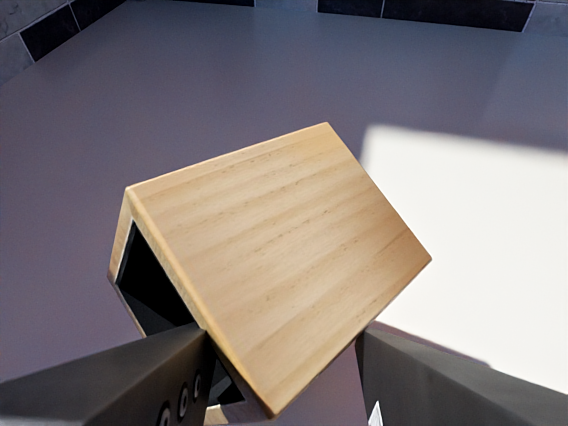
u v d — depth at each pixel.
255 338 0.105
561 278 0.284
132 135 0.416
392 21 0.611
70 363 0.060
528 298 0.273
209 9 0.660
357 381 0.237
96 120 0.437
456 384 0.061
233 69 0.511
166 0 0.696
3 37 0.487
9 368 0.246
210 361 0.115
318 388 0.235
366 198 0.157
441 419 0.065
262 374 0.101
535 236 0.311
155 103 0.458
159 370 0.061
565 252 0.300
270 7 0.657
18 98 0.475
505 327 0.259
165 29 0.607
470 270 0.290
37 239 0.319
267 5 0.655
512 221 0.323
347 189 0.154
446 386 0.064
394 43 0.556
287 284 0.118
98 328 0.264
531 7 0.549
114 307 0.275
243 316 0.106
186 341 0.085
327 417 0.224
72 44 0.578
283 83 0.484
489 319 0.263
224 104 0.454
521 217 0.325
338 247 0.136
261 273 0.116
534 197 0.341
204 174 0.125
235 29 0.600
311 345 0.112
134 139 0.411
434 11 0.590
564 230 0.315
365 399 0.116
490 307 0.269
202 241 0.112
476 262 0.295
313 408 0.227
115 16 0.650
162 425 0.062
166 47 0.562
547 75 0.488
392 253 0.148
